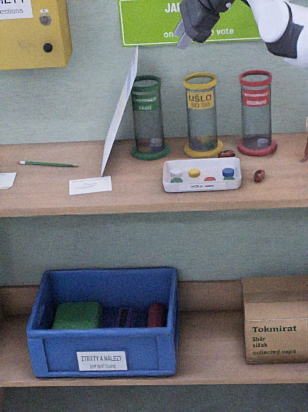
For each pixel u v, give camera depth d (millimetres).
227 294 2624
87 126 2393
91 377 2441
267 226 2517
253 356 2416
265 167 2195
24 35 2150
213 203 2072
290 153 2250
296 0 2173
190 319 2630
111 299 2641
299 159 2217
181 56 2270
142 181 2184
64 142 2414
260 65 2267
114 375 2418
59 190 2178
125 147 2356
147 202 2091
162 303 2635
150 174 2212
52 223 2564
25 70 2321
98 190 2159
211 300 2640
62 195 2154
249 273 2606
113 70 2303
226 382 2396
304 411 2564
